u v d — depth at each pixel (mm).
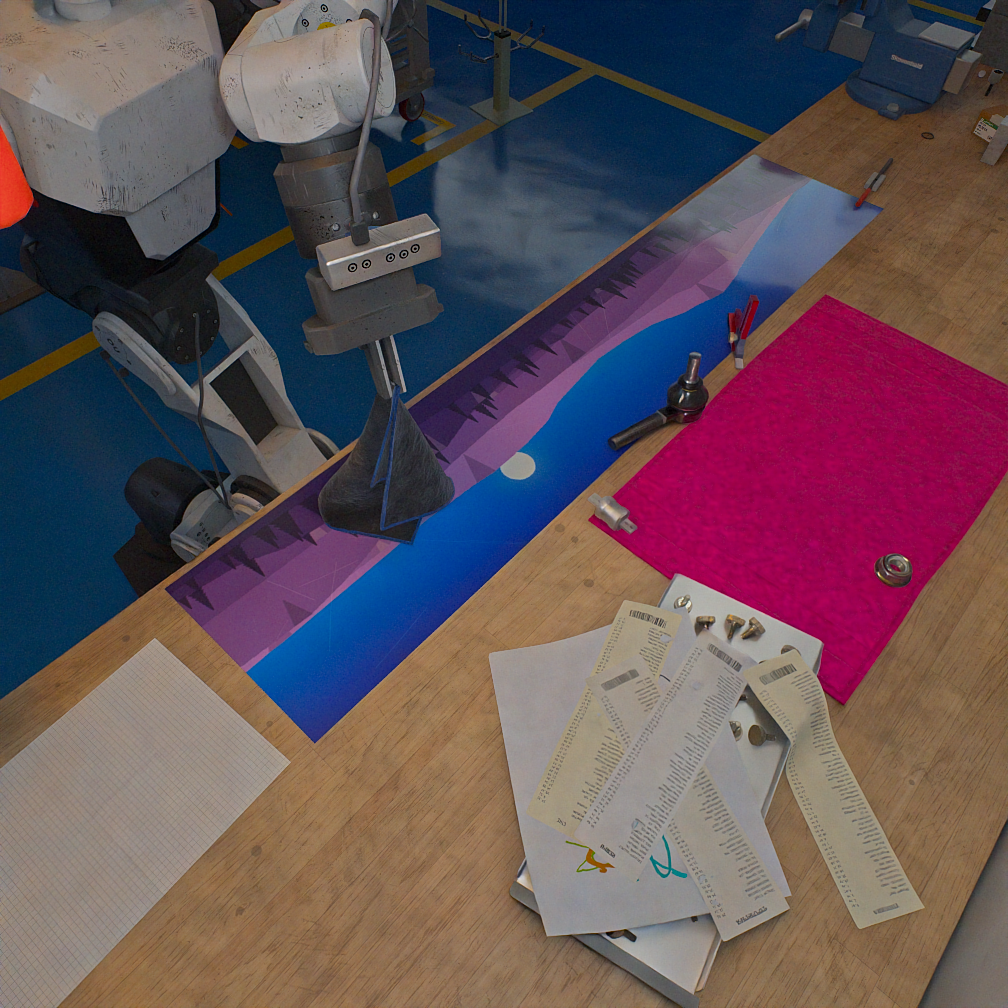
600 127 3242
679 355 1089
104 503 2027
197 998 623
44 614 1829
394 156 3077
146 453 2132
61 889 669
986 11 1685
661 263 1216
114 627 820
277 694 778
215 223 1004
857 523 914
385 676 791
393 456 752
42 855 685
